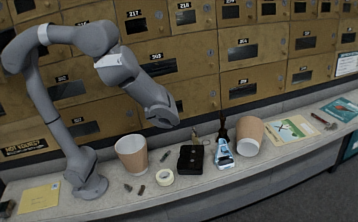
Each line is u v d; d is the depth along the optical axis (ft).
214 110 2.554
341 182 4.098
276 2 2.122
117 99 2.162
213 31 2.105
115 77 1.350
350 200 3.642
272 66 2.498
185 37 2.060
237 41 2.225
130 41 1.934
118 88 2.112
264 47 2.347
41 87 1.510
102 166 2.383
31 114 1.955
